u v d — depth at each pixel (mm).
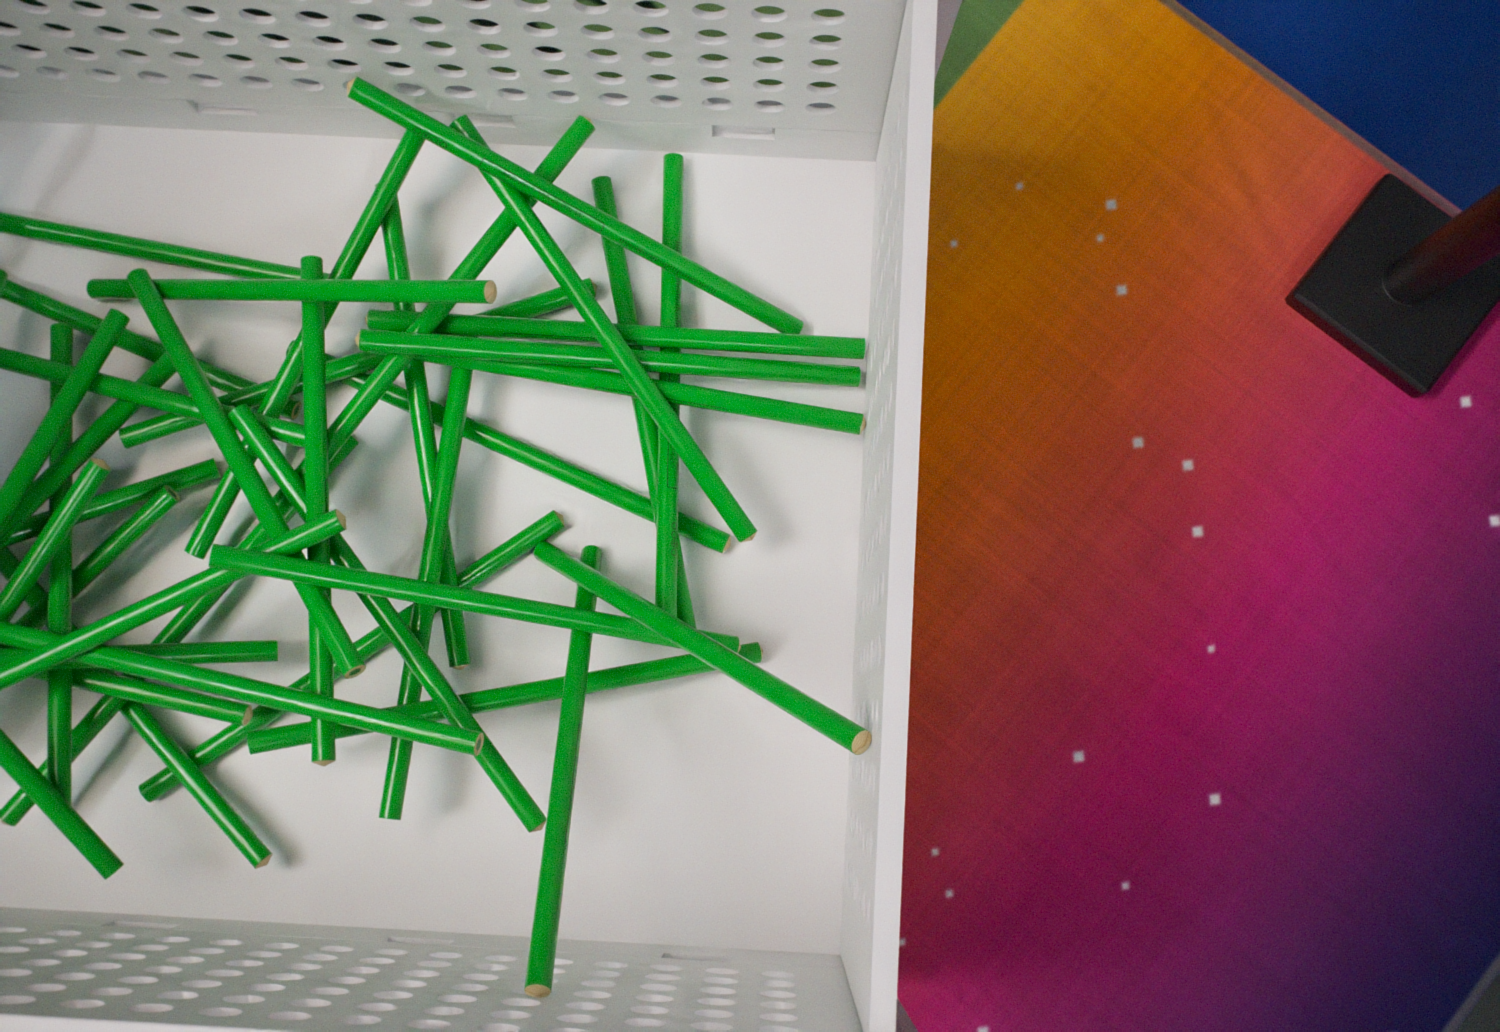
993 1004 546
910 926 549
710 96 521
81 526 561
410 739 483
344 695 552
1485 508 565
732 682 550
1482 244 495
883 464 441
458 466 561
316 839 545
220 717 527
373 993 424
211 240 573
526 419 563
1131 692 559
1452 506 566
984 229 581
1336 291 564
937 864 552
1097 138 585
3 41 507
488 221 573
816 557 556
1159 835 552
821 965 513
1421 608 561
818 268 569
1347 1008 544
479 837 545
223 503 542
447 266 571
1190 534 566
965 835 553
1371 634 560
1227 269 578
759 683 454
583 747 548
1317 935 547
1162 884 550
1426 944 546
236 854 545
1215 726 557
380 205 543
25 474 516
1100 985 546
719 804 545
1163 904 549
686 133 556
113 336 537
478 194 574
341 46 500
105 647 503
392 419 564
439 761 548
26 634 507
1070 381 573
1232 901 549
